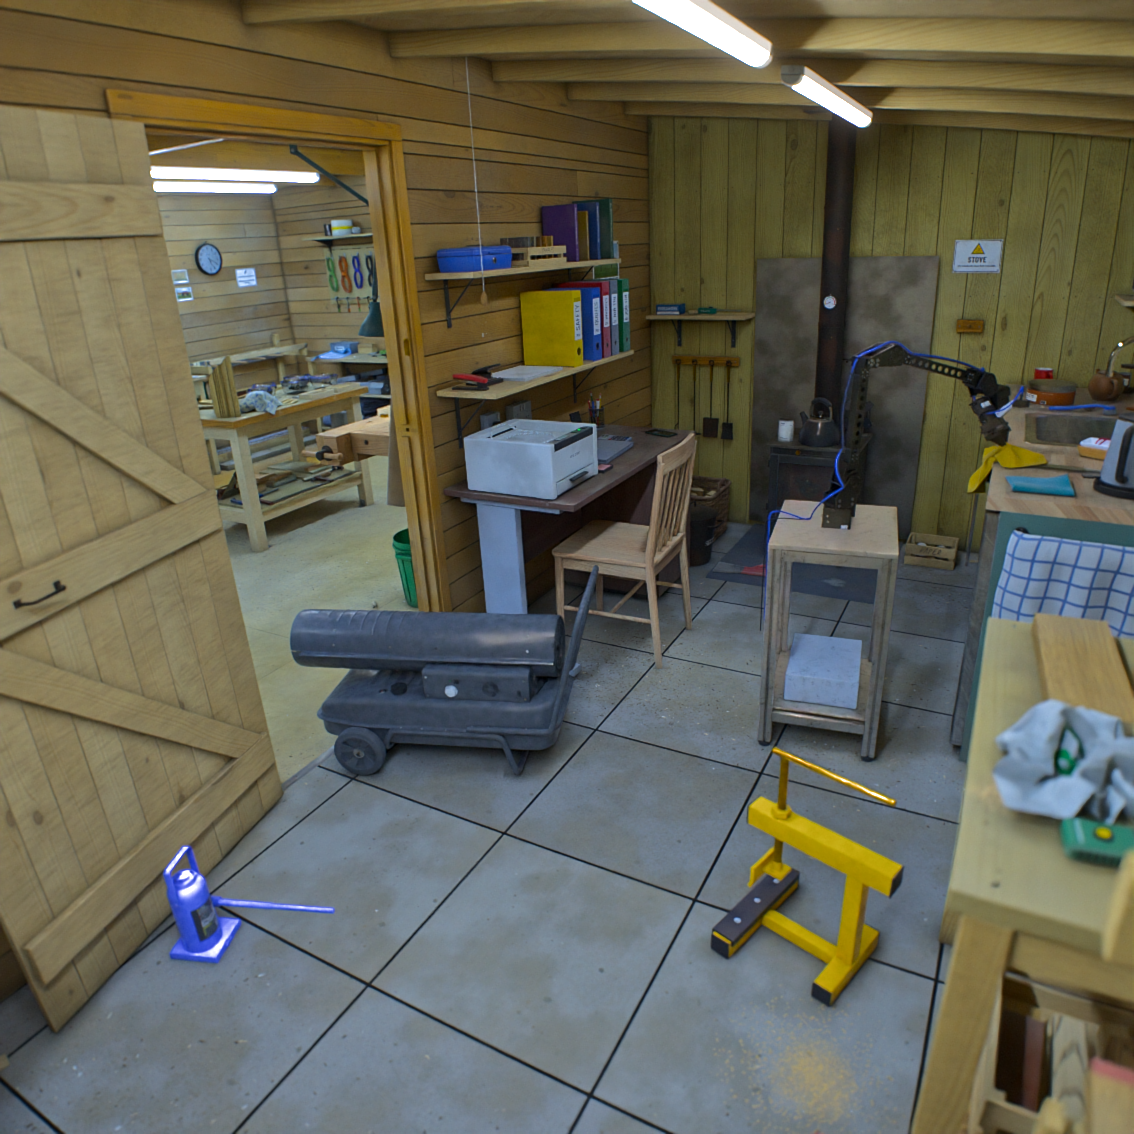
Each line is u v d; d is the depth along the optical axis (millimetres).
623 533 3390
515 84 3145
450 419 3102
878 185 3803
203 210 6424
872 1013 1738
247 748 2334
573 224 3379
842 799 2423
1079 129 3115
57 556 1690
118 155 1770
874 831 2284
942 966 1840
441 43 2432
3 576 1585
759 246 4175
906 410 4077
